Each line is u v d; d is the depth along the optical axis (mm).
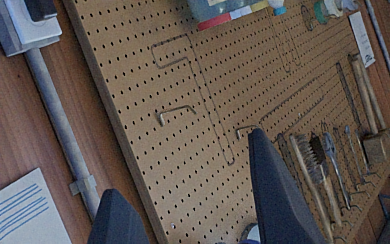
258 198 138
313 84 1903
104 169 1073
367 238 2025
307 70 1893
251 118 1507
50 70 1027
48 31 982
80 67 1090
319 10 1957
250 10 1441
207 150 1305
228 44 1509
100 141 1083
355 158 1942
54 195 962
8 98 937
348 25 2362
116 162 1103
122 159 1119
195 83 1335
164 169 1163
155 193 1122
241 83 1512
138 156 1110
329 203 1765
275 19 1791
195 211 1211
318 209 1606
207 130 1326
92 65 1099
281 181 139
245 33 1603
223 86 1434
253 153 147
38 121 975
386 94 2658
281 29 1808
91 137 1067
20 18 939
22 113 952
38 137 966
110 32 1137
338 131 1976
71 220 977
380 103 2549
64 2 1091
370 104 2124
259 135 150
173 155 1199
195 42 1381
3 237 862
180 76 1293
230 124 1414
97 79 1102
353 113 2142
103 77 1088
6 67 949
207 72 1390
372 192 2091
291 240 126
